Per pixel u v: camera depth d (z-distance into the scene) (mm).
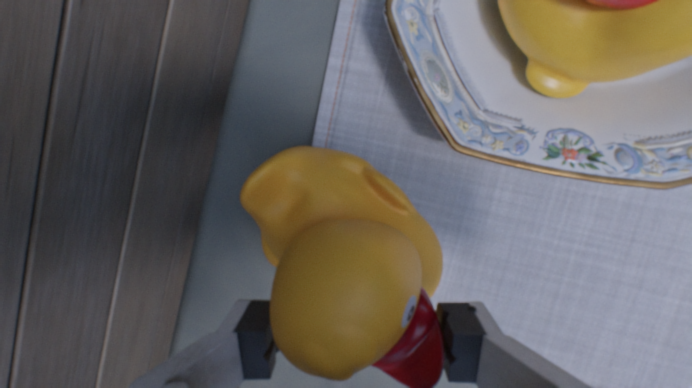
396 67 149
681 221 139
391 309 70
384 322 69
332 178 118
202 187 595
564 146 117
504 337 79
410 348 91
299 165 118
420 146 151
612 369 150
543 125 120
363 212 113
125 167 402
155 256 515
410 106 150
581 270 147
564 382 64
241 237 173
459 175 150
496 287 153
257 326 85
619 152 114
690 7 83
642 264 143
